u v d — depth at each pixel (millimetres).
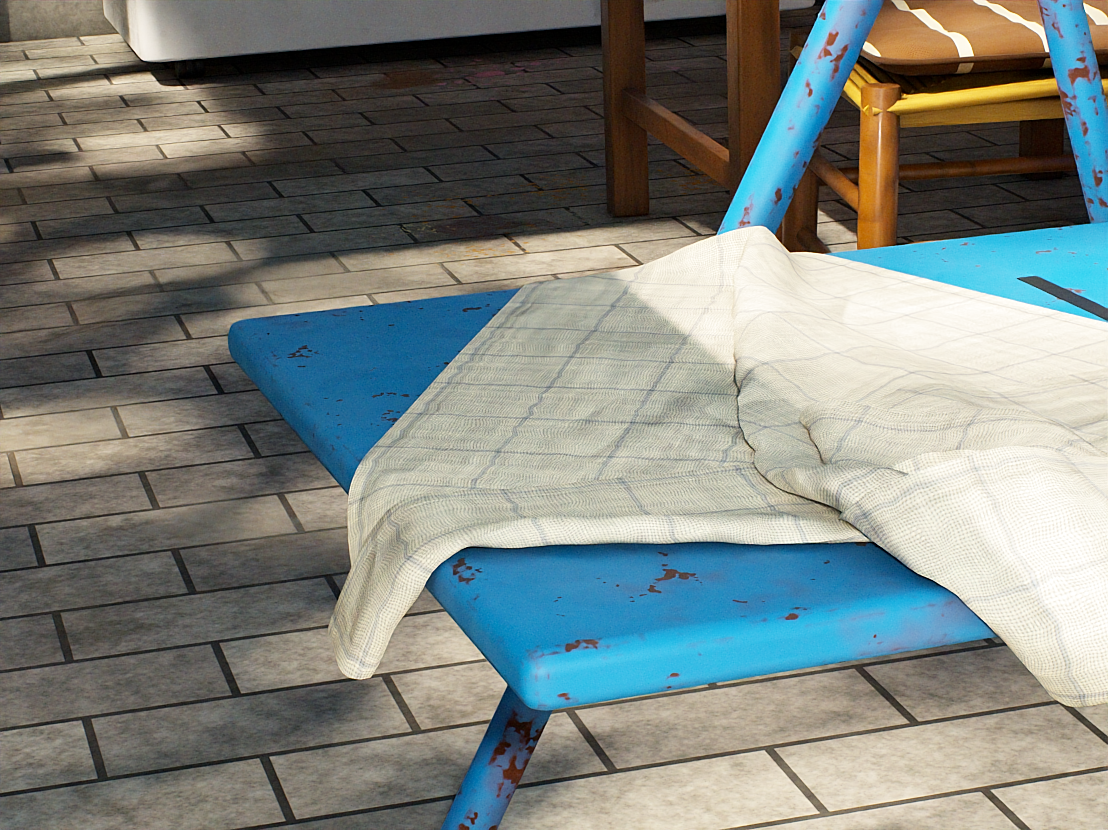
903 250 994
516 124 3593
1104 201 1049
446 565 687
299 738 1682
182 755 1664
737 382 811
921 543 659
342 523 2070
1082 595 650
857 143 3387
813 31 1022
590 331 892
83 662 1817
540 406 811
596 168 3301
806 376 812
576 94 3789
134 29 3994
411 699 1735
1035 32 2128
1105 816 1534
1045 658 650
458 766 1633
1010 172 2425
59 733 1703
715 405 807
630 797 1582
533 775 1616
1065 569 651
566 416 800
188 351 2563
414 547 697
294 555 2004
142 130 3652
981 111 2114
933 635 656
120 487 2175
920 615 654
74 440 2302
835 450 729
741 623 641
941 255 985
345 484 778
